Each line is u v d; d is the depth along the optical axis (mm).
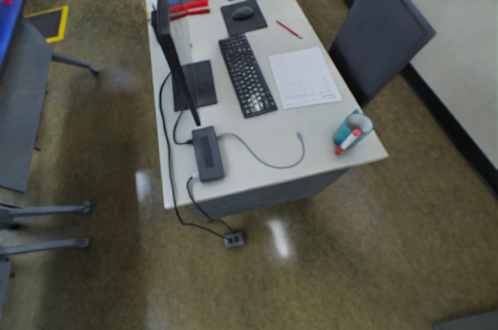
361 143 700
